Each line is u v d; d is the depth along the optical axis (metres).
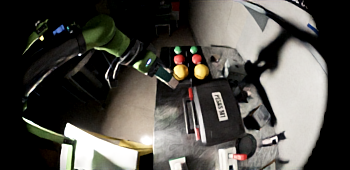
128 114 1.321
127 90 1.572
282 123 0.260
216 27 1.044
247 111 0.395
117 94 1.530
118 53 0.167
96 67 2.026
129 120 1.267
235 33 0.687
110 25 0.125
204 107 0.312
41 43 3.474
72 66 0.827
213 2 0.933
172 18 2.605
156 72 0.242
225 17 0.778
